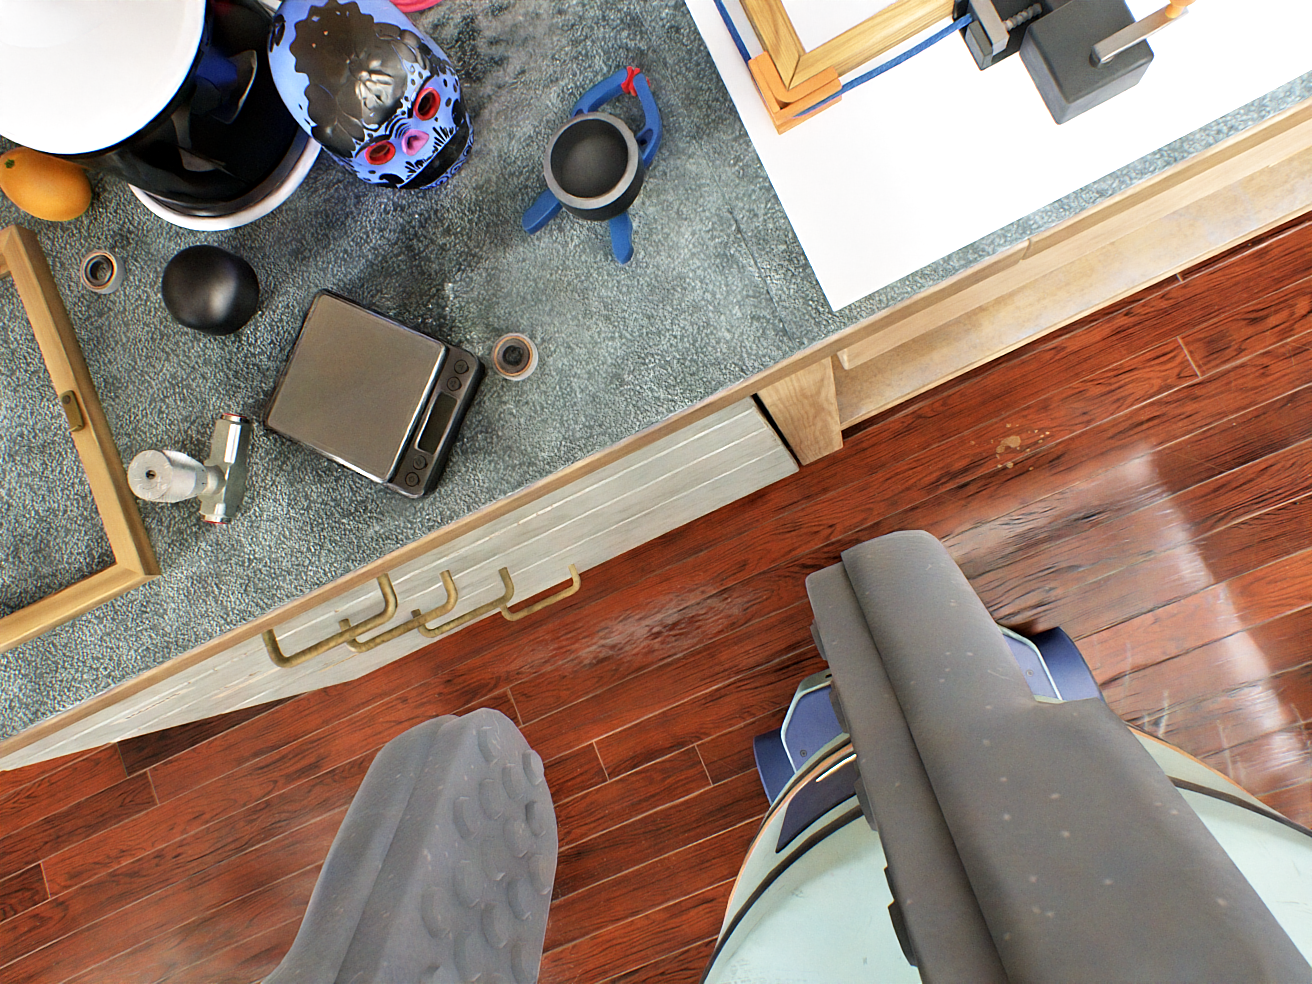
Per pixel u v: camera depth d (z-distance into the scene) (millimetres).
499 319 607
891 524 1374
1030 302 1146
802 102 545
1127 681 1290
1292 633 1251
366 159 553
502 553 882
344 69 516
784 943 336
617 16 603
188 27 523
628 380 584
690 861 1405
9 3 505
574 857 1446
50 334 662
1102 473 1316
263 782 1574
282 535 631
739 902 428
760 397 784
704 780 1409
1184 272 1312
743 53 566
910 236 545
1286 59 509
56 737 799
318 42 518
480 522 630
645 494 899
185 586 644
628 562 1460
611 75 590
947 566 64
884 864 330
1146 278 1119
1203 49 518
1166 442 1301
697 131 585
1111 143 524
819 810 423
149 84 521
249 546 635
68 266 684
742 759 1398
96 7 515
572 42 609
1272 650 1255
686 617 1433
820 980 332
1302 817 1236
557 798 1459
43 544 672
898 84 553
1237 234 1101
